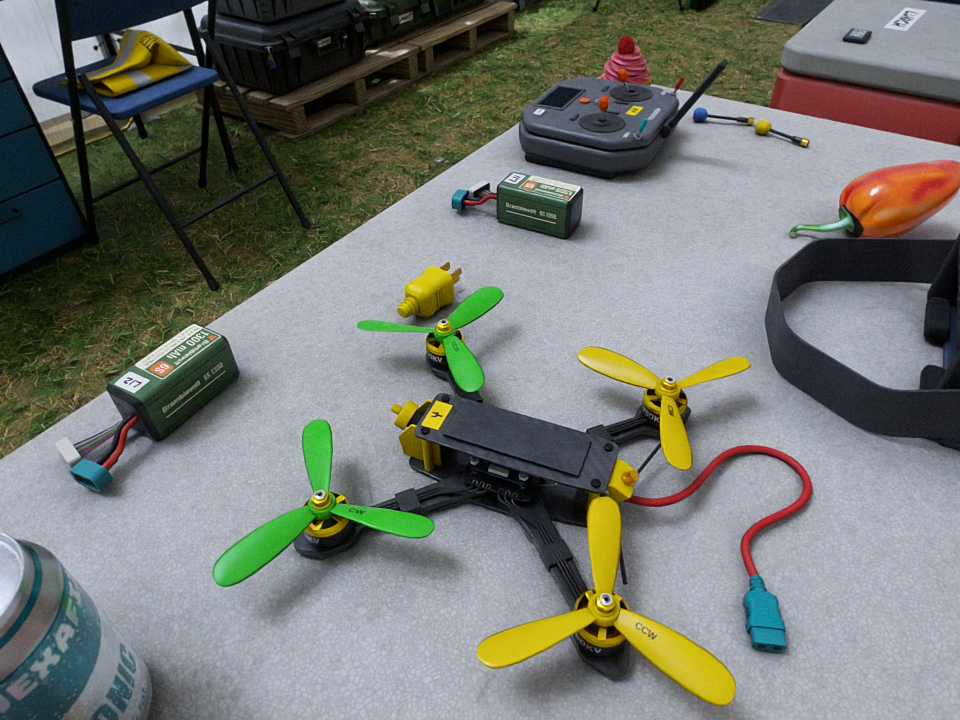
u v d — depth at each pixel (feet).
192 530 1.256
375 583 1.167
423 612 1.125
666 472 1.335
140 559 1.213
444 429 1.268
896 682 1.025
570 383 1.531
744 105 2.726
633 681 1.034
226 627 1.113
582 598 1.049
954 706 0.997
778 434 1.403
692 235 1.994
